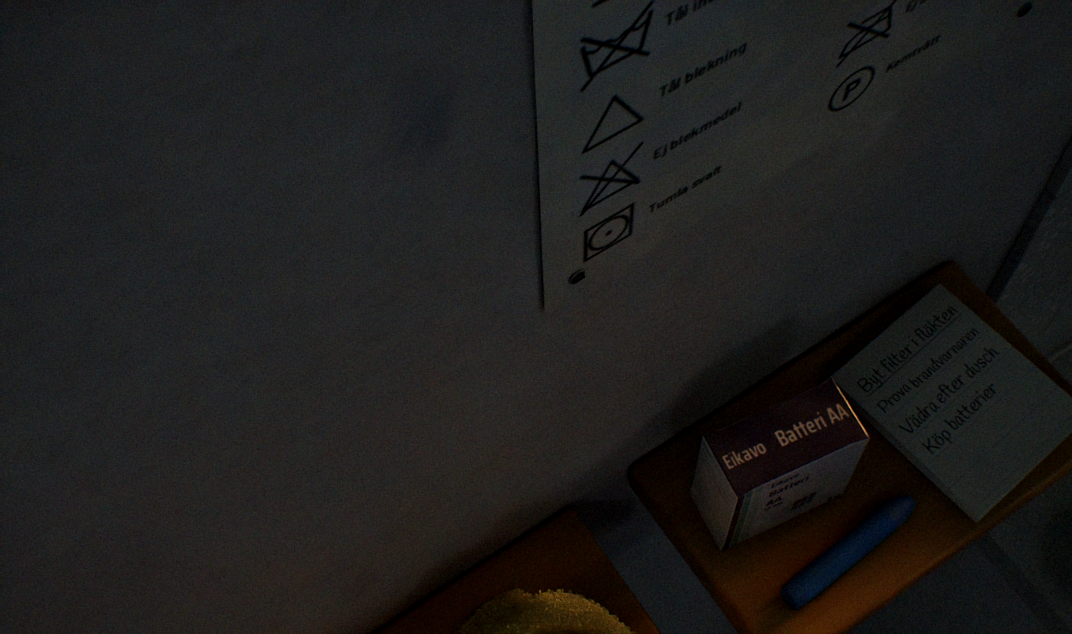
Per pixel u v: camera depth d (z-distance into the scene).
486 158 0.337
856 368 0.605
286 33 0.261
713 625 1.015
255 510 0.412
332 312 0.350
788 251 0.510
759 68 0.381
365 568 0.503
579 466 0.557
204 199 0.285
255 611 0.472
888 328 0.614
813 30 0.383
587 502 0.601
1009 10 0.455
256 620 0.479
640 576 0.763
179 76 0.253
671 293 0.474
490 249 0.374
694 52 0.354
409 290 0.365
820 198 0.488
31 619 0.381
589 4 0.310
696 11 0.339
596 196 0.383
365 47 0.278
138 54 0.243
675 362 0.530
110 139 0.255
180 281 0.302
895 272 0.609
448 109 0.312
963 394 0.598
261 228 0.304
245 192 0.291
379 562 0.506
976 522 0.577
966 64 0.473
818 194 0.484
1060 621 0.853
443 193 0.338
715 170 0.415
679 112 0.373
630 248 0.423
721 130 0.397
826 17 0.381
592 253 0.409
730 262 0.484
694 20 0.342
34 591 0.370
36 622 0.384
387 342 0.380
